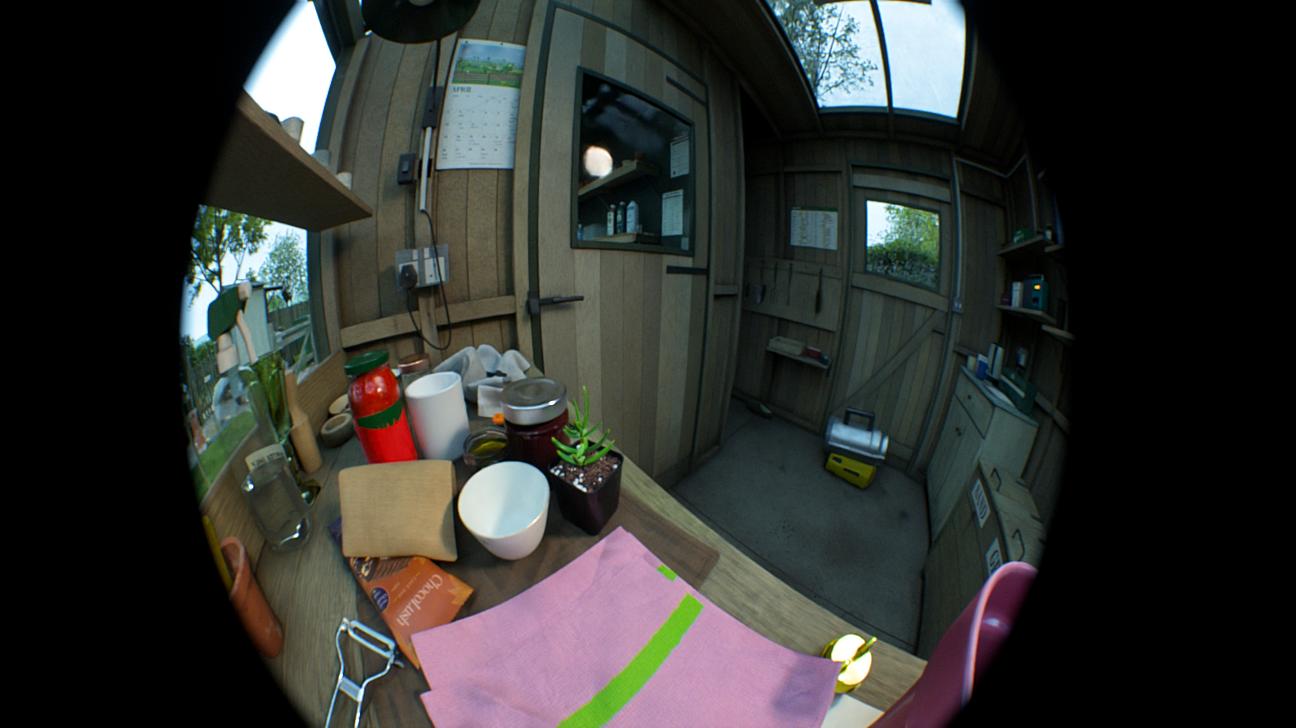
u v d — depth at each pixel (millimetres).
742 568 175
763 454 1676
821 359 1550
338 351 366
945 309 801
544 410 235
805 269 1711
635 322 998
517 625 126
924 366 1005
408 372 360
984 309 491
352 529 105
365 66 196
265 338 1473
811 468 1464
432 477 173
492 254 650
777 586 151
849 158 1190
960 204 502
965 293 632
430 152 434
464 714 54
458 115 460
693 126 950
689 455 1479
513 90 528
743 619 133
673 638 125
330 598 62
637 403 1101
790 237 1799
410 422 345
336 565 93
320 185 138
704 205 1108
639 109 1754
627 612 145
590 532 212
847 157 1201
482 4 330
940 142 471
